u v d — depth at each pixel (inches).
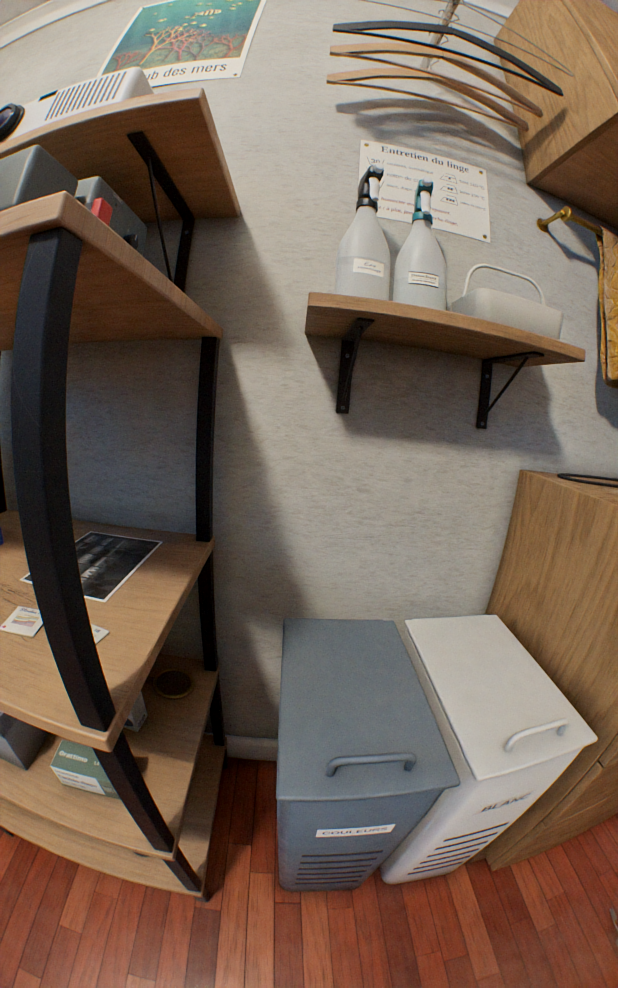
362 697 16.53
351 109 18.41
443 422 24.23
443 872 16.07
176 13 13.12
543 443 24.88
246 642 27.43
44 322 5.43
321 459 24.43
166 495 24.51
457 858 14.92
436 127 18.85
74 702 7.46
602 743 11.43
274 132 18.83
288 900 14.69
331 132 18.99
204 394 21.08
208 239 20.76
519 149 19.13
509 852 13.70
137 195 16.04
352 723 14.69
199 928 10.66
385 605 27.17
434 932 10.47
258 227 20.76
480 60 10.53
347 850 12.59
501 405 24.11
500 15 12.93
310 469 24.55
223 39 15.25
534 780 11.80
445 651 20.43
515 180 19.97
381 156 19.58
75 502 24.31
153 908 11.48
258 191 20.08
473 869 16.28
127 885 12.93
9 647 9.73
